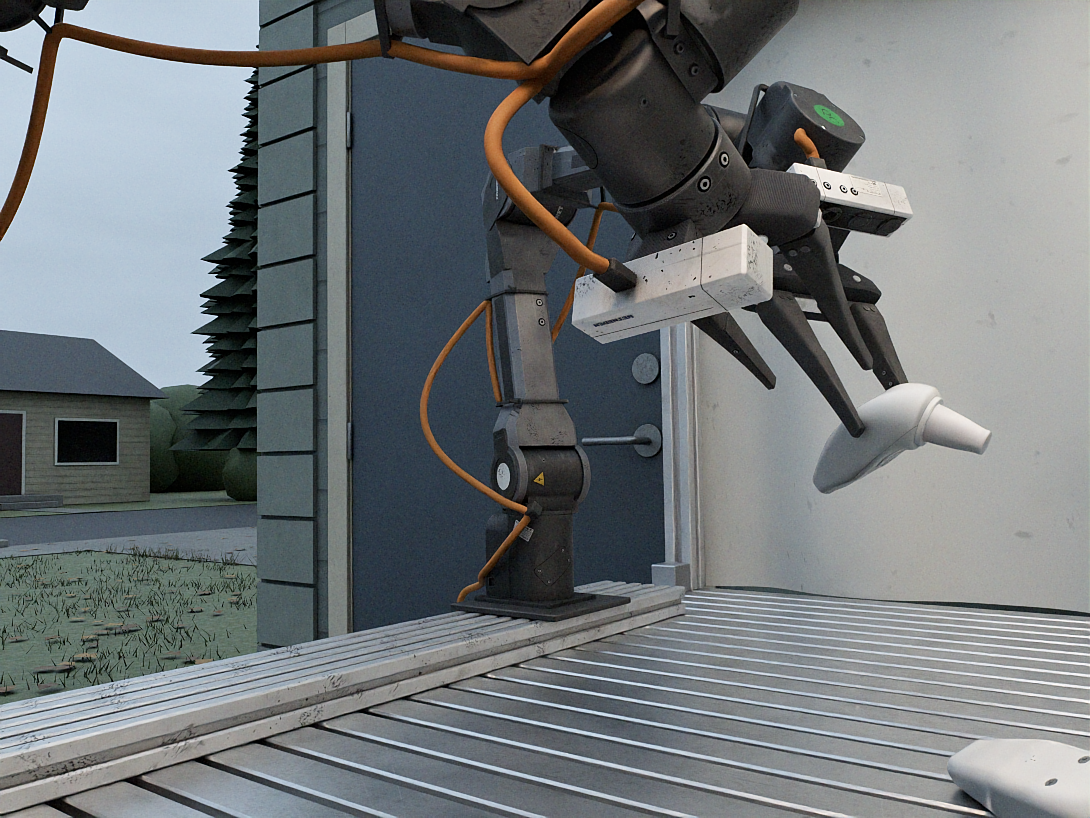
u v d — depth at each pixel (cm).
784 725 58.8
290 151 242.3
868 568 109.8
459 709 64.5
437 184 212.1
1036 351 101.4
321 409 233.1
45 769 47.2
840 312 45.9
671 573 116.6
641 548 176.6
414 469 213.0
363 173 227.1
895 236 111.1
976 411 106.0
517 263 92.2
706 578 123.9
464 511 203.5
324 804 47.5
